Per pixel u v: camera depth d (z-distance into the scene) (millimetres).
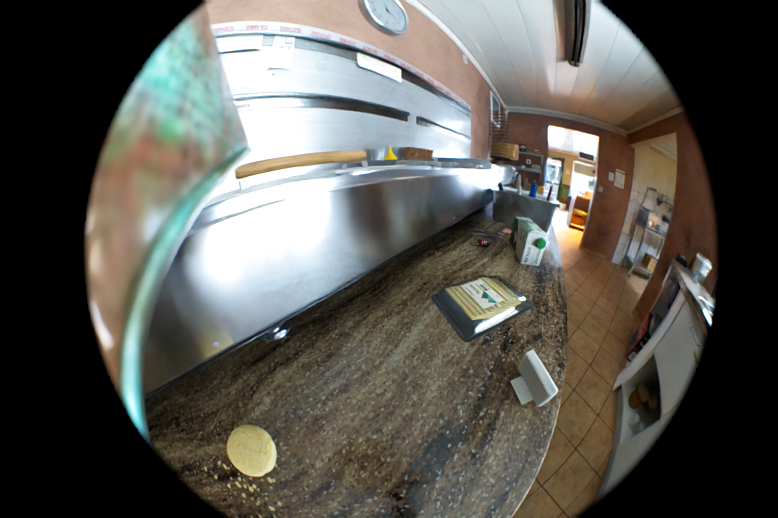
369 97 646
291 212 179
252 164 380
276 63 304
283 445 104
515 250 508
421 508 56
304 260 208
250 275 157
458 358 230
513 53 879
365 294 364
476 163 1030
